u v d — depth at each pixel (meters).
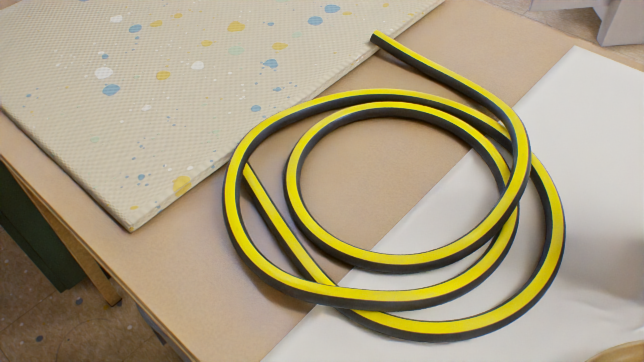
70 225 0.484
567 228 0.460
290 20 0.674
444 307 0.416
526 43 0.634
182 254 0.459
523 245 0.450
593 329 0.400
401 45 0.606
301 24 0.667
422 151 0.526
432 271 0.438
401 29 0.655
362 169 0.514
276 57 0.623
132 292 0.444
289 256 0.442
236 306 0.425
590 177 0.496
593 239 0.452
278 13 0.686
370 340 0.401
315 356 0.395
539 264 0.424
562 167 0.505
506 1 2.238
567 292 0.421
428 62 0.591
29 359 1.299
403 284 0.431
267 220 0.464
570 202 0.478
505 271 0.435
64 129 0.560
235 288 0.435
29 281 1.443
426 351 0.394
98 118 0.568
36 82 0.613
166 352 1.297
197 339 0.408
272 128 0.526
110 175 0.512
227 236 0.469
